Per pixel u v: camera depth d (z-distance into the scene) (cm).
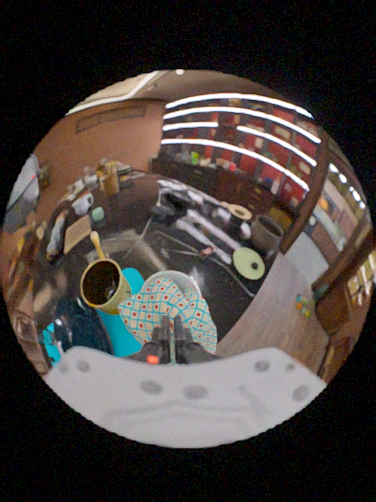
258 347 79.0
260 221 34.5
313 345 54.1
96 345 13.9
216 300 24.1
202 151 157.3
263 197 104.5
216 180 140.0
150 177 66.6
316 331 69.2
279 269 139.7
